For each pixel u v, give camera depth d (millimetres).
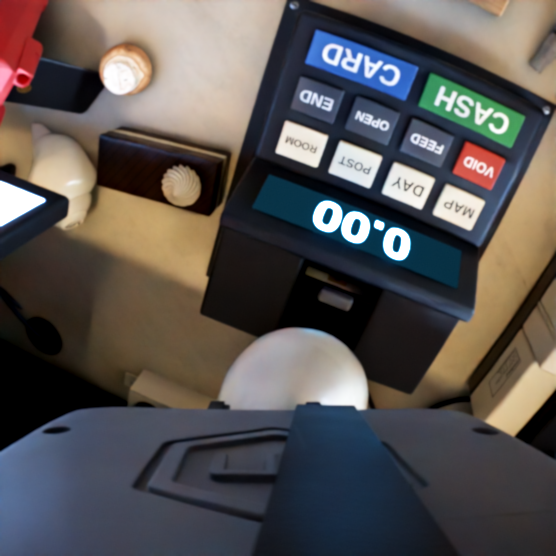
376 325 385
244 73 394
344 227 357
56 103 402
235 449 74
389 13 345
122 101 429
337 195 377
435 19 339
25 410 549
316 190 375
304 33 328
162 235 488
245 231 349
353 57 325
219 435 80
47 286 560
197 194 400
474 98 318
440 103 326
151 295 528
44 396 580
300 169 379
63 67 368
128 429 82
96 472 58
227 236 376
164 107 424
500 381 413
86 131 451
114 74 379
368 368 406
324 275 409
